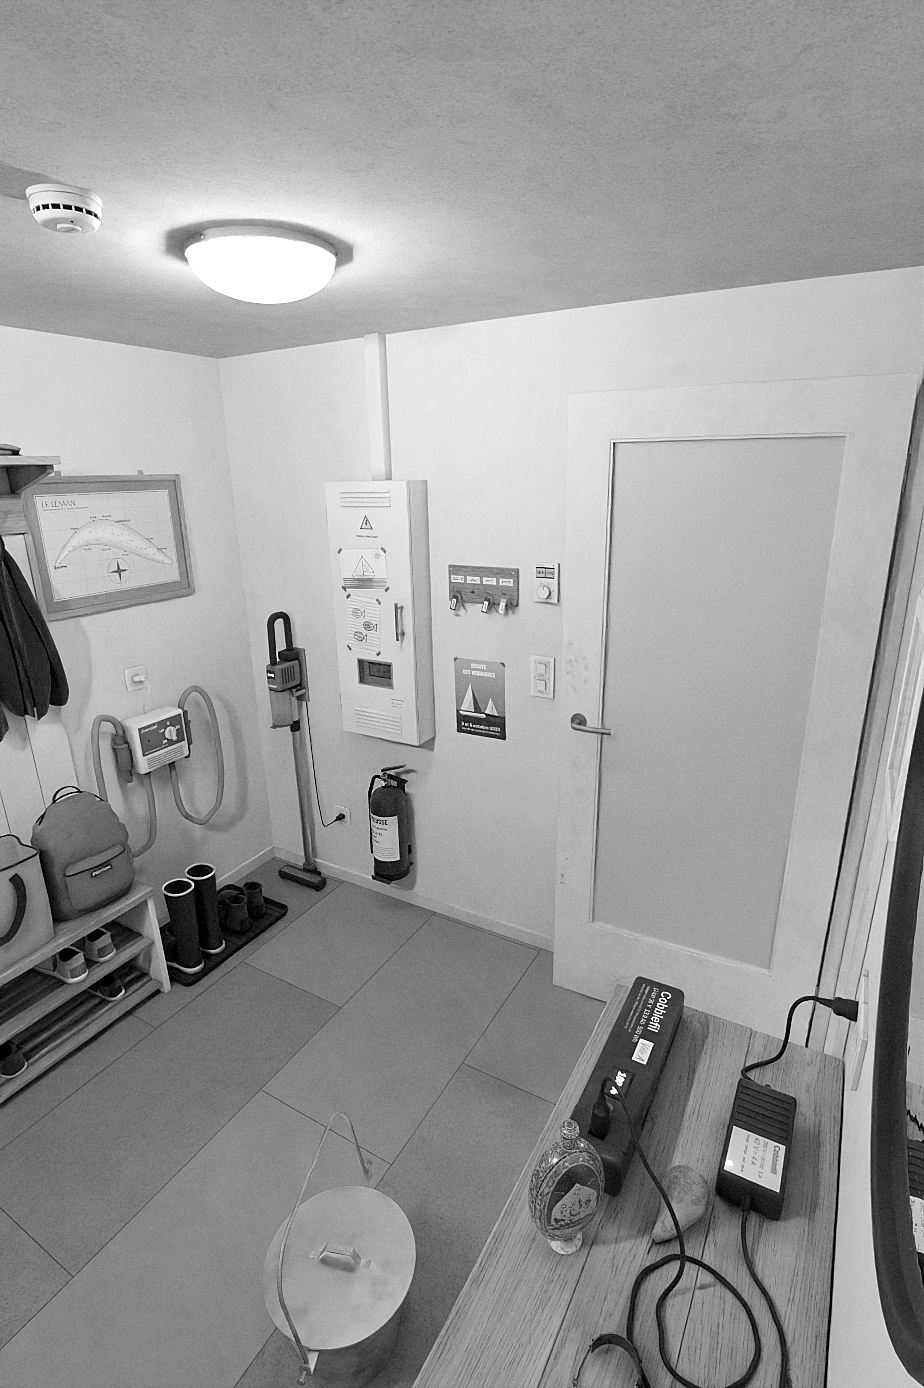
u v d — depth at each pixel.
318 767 3.037
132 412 2.401
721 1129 0.953
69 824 2.102
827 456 1.635
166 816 2.769
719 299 1.780
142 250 1.382
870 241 1.388
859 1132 0.782
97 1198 1.739
